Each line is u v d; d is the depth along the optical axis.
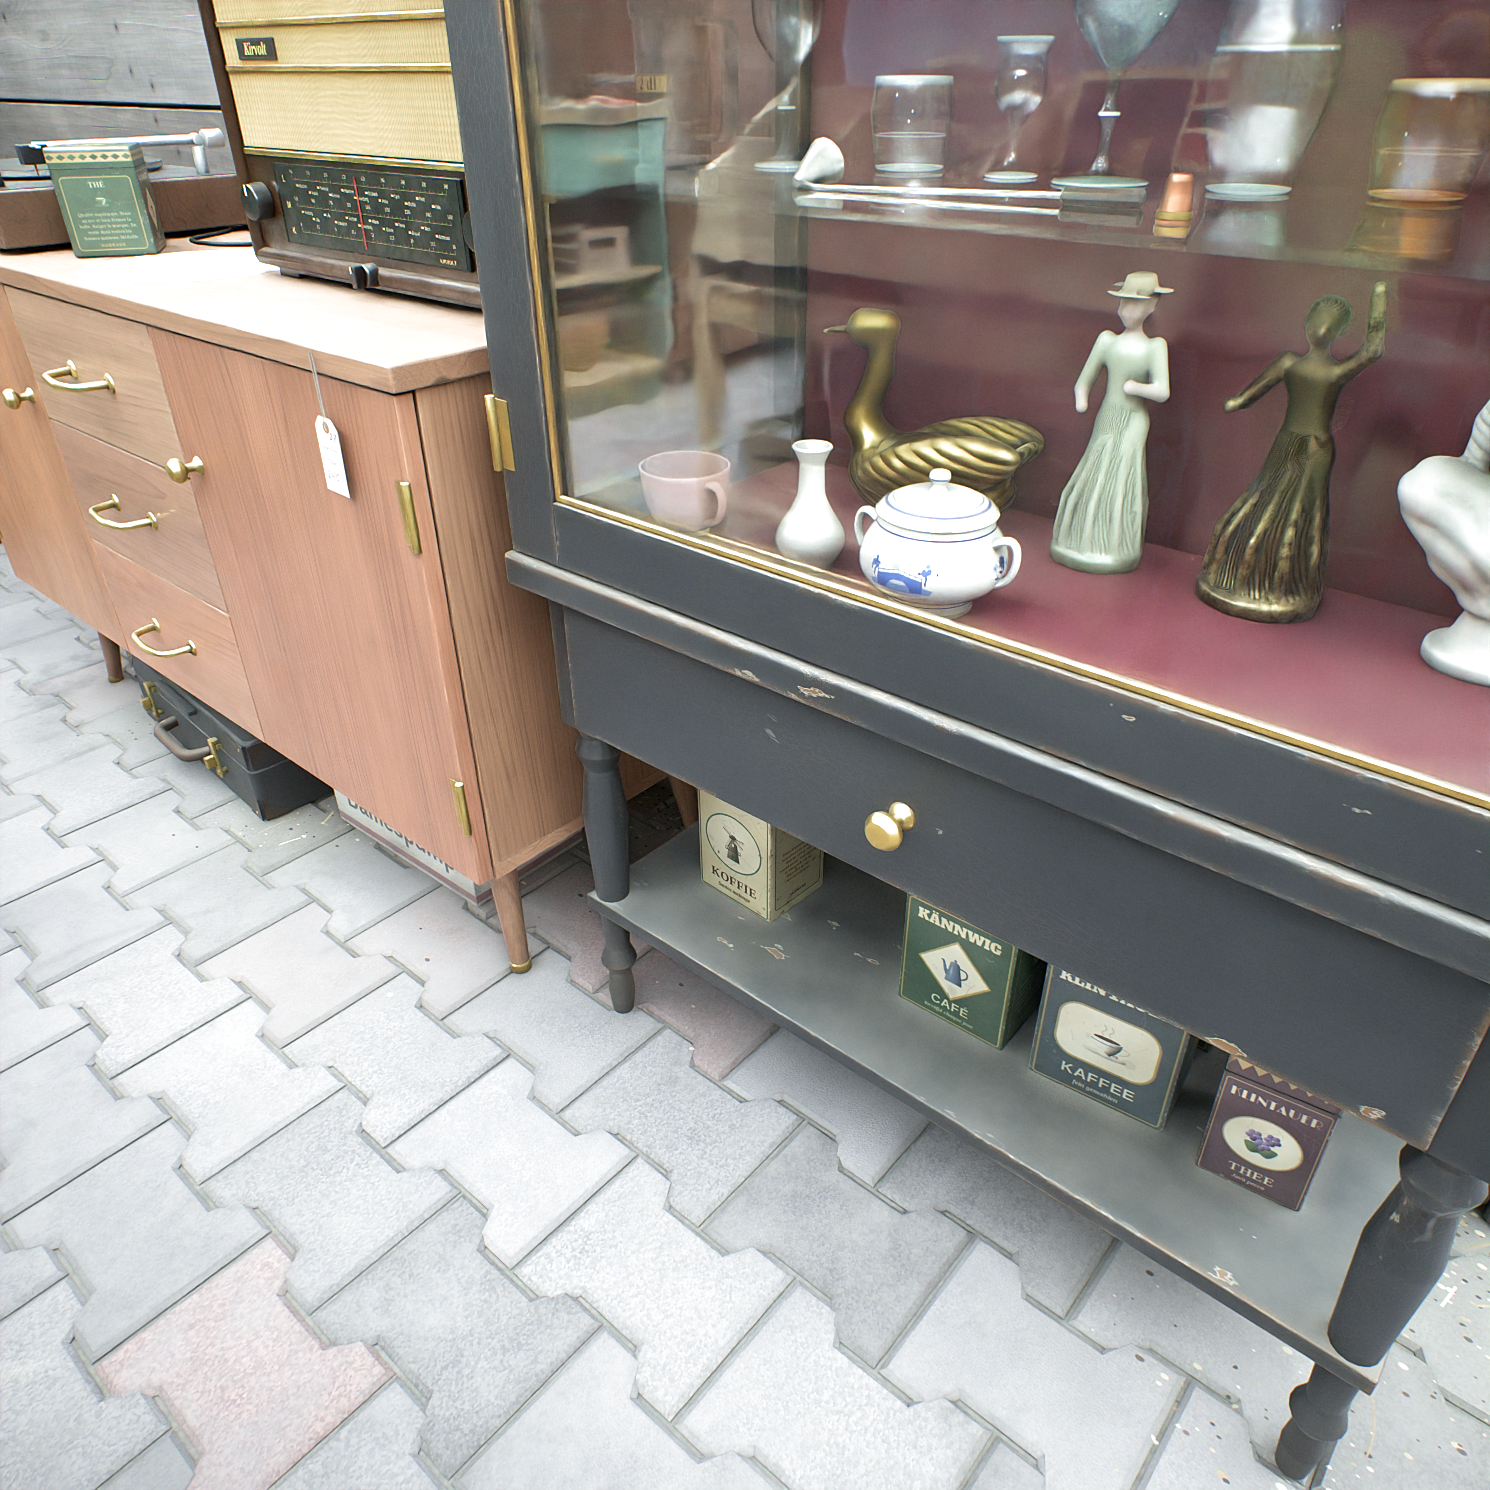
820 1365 0.902
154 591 1.385
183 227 1.449
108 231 1.295
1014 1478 0.829
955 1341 0.917
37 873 1.457
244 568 1.171
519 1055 1.191
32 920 1.377
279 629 1.176
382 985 1.285
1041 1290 0.955
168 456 1.181
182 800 1.601
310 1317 0.944
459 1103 1.131
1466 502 0.695
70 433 1.350
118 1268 0.977
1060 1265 0.974
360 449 0.913
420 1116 1.119
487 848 1.099
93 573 1.517
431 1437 0.856
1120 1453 0.843
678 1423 0.866
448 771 1.050
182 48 1.629
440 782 1.071
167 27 1.632
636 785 1.245
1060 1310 0.941
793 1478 0.830
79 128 1.943
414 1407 0.874
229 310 1.020
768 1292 0.955
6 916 1.384
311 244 1.106
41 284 1.205
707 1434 0.857
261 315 0.999
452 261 0.972
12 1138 1.096
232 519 1.139
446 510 0.920
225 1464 0.840
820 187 0.738
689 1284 0.962
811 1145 1.085
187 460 1.153
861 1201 1.031
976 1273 0.969
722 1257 0.983
